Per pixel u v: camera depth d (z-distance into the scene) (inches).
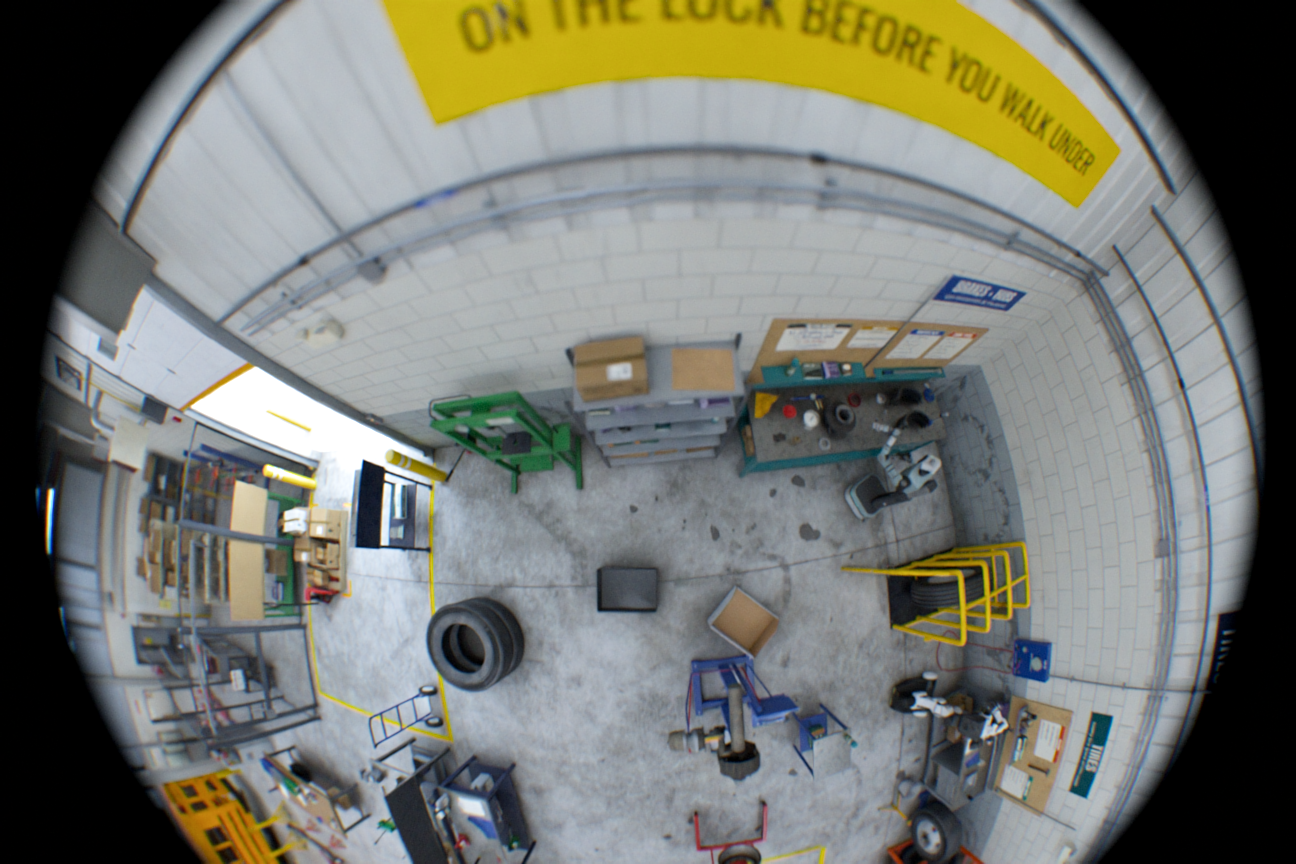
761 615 134.93
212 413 83.93
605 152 38.35
